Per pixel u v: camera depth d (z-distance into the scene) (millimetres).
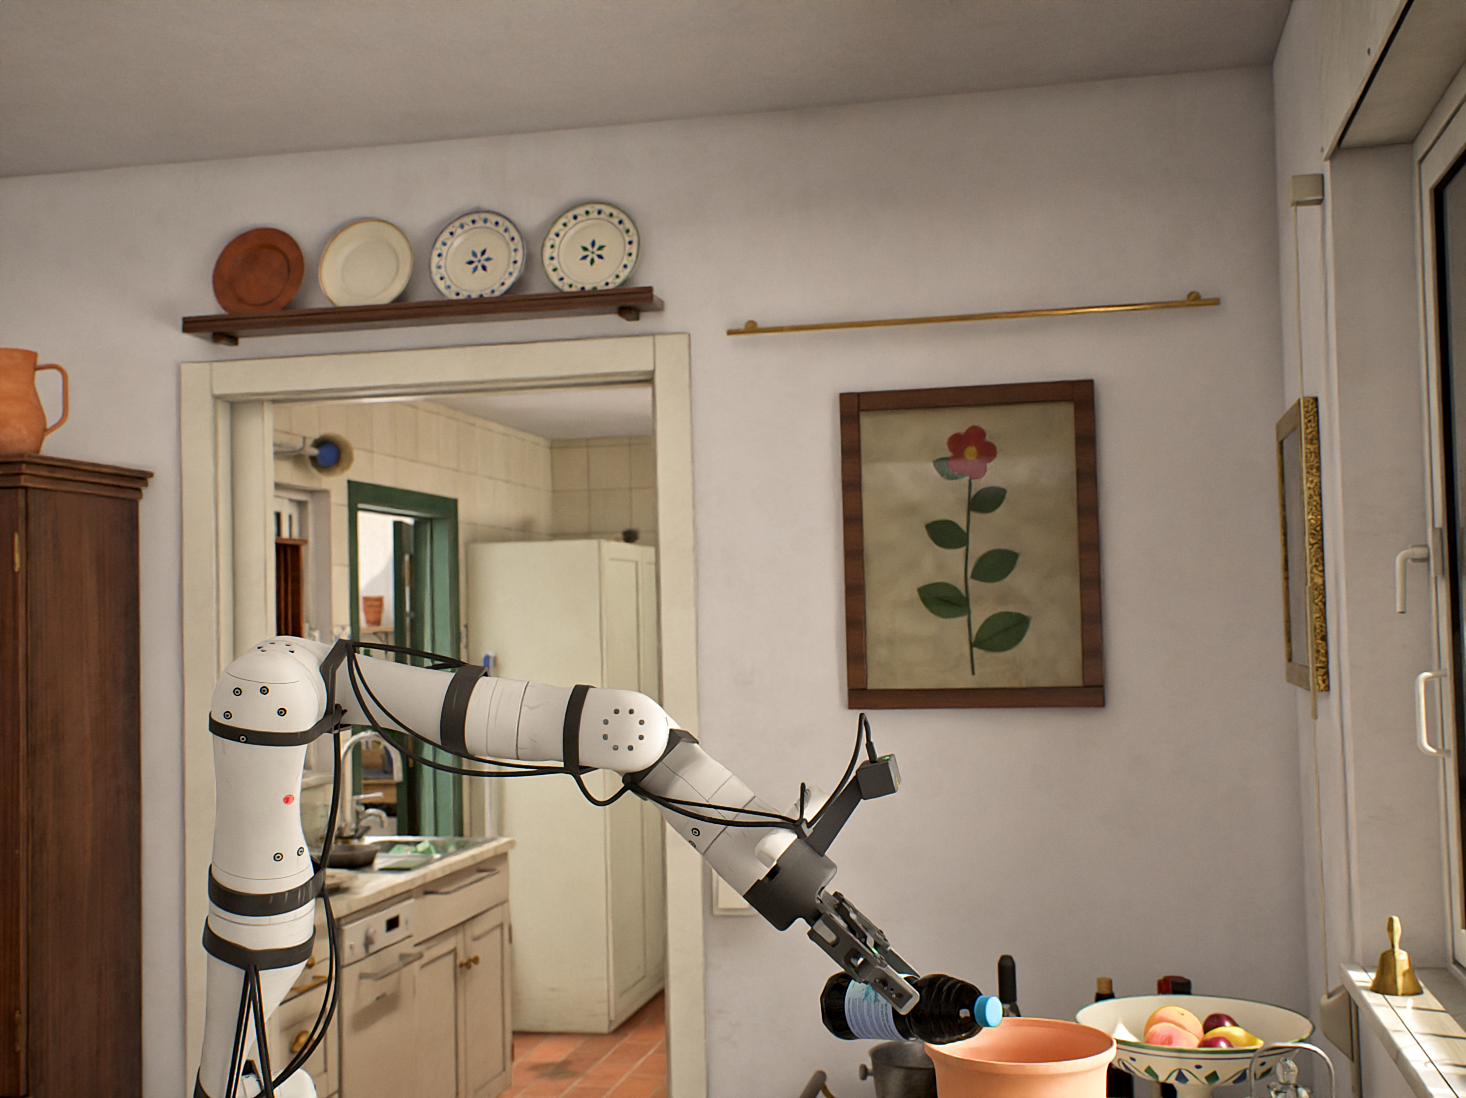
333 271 3220
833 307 3038
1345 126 2176
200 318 3212
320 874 1538
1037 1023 1610
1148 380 2916
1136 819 2894
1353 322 2229
